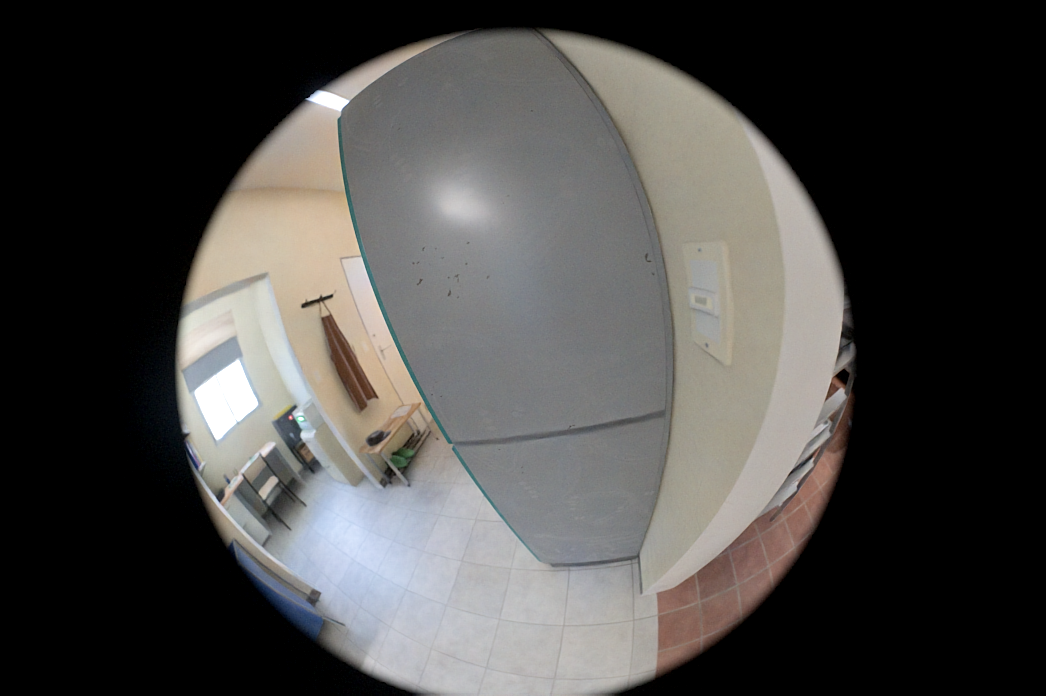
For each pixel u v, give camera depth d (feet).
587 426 1.224
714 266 0.427
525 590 2.324
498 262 0.920
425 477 5.487
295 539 3.249
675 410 1.060
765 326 0.302
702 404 0.728
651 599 1.515
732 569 1.149
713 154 0.210
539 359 1.094
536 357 1.092
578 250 0.839
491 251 0.902
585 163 0.649
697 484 0.760
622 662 0.726
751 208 0.205
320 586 2.007
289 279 3.403
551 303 0.964
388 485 5.447
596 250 0.824
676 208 0.521
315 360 4.200
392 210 0.854
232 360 4.177
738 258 0.333
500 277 0.949
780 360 0.264
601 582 2.108
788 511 1.084
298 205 3.148
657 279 0.818
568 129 0.573
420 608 2.077
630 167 0.611
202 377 2.360
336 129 1.887
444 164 0.724
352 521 4.191
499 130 0.616
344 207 4.964
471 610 2.073
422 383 1.295
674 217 0.563
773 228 0.170
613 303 0.910
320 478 6.357
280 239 2.886
